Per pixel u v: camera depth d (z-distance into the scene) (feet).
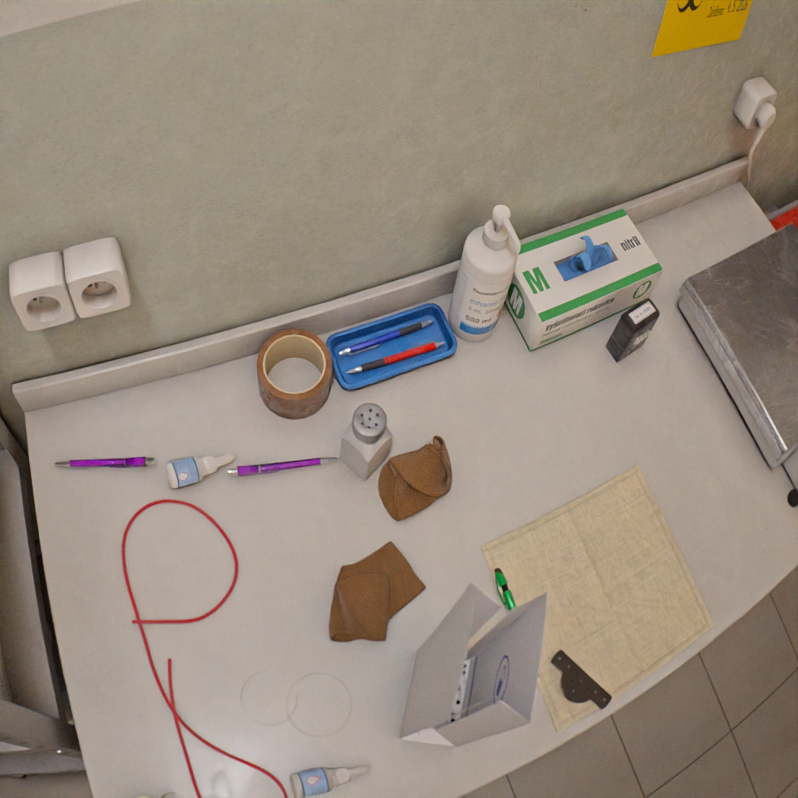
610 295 3.002
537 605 1.564
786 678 3.914
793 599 4.419
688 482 2.565
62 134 2.076
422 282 3.134
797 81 3.409
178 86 2.115
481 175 2.875
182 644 2.220
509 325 3.156
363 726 2.017
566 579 2.346
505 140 2.784
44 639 2.294
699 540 2.378
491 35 2.395
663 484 2.576
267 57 2.156
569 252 3.154
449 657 1.550
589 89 2.762
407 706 2.023
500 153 2.826
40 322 2.368
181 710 2.045
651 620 2.177
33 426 2.791
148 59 2.017
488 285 2.821
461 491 2.636
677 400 2.840
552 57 2.567
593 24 2.525
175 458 2.734
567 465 2.681
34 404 2.808
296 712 2.057
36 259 2.336
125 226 2.405
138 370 2.874
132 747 1.928
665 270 3.338
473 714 1.545
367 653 2.209
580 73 2.680
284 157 2.447
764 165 3.895
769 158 3.865
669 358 2.992
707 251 3.412
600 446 2.727
